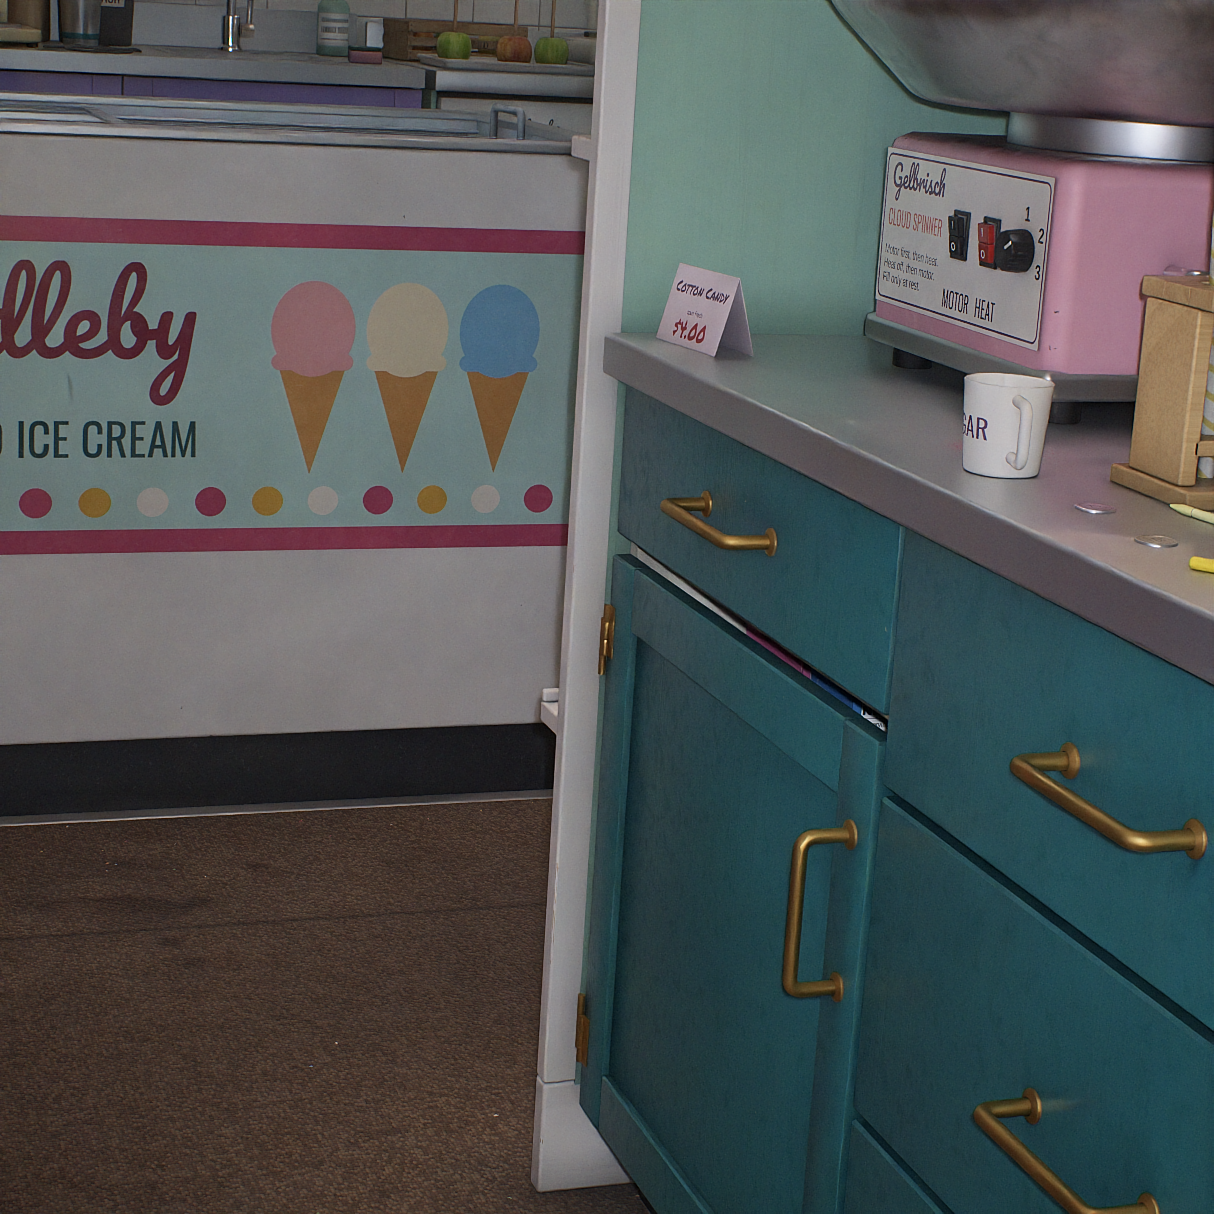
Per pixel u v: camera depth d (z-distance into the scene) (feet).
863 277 7.034
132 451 10.122
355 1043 8.398
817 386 6.056
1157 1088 4.260
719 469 6.136
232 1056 8.239
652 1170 6.695
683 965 6.498
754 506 5.926
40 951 9.006
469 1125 7.850
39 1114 7.744
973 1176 4.920
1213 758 4.073
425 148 10.212
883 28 5.781
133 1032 8.376
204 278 10.043
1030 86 5.575
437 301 10.383
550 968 7.263
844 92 6.877
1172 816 4.196
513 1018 8.680
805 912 5.727
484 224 10.369
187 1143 7.614
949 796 4.984
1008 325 5.779
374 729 10.777
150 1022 8.463
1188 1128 4.169
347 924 9.441
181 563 10.307
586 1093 7.223
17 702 10.227
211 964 8.984
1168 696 4.200
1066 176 5.548
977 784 4.868
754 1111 6.051
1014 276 5.746
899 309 6.331
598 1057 7.111
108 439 10.078
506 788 11.078
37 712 10.265
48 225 9.792
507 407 10.599
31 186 9.736
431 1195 7.384
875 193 6.982
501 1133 7.809
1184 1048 4.176
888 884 5.263
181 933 9.253
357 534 10.522
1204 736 4.097
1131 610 4.201
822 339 6.898
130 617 10.293
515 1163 7.617
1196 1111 4.145
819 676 6.438
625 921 6.930
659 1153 6.643
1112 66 5.416
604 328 6.822
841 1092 5.502
